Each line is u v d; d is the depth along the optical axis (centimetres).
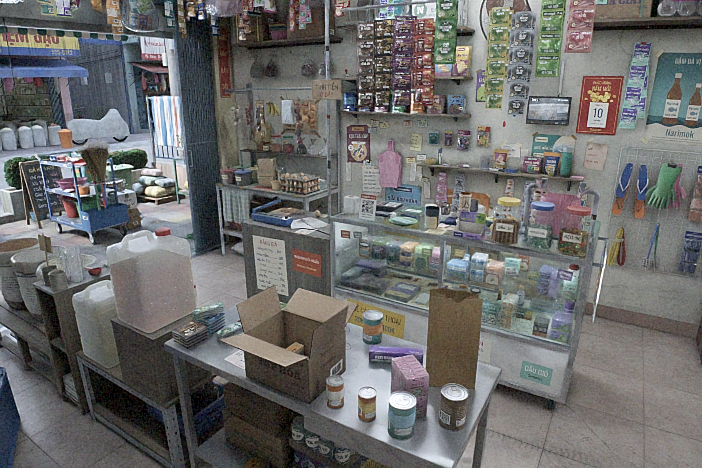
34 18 320.9
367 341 169.0
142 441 210.2
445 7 216.5
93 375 239.7
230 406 185.5
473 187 371.6
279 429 174.3
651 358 288.3
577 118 316.9
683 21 256.7
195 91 446.2
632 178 306.7
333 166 440.6
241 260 463.0
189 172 456.8
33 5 318.6
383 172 407.6
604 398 251.1
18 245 298.3
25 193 571.5
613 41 292.5
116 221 522.3
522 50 205.0
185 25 392.2
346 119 418.9
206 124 465.2
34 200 564.7
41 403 245.9
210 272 432.3
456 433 124.5
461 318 138.5
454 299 144.0
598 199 227.2
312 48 418.1
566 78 313.8
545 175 331.8
